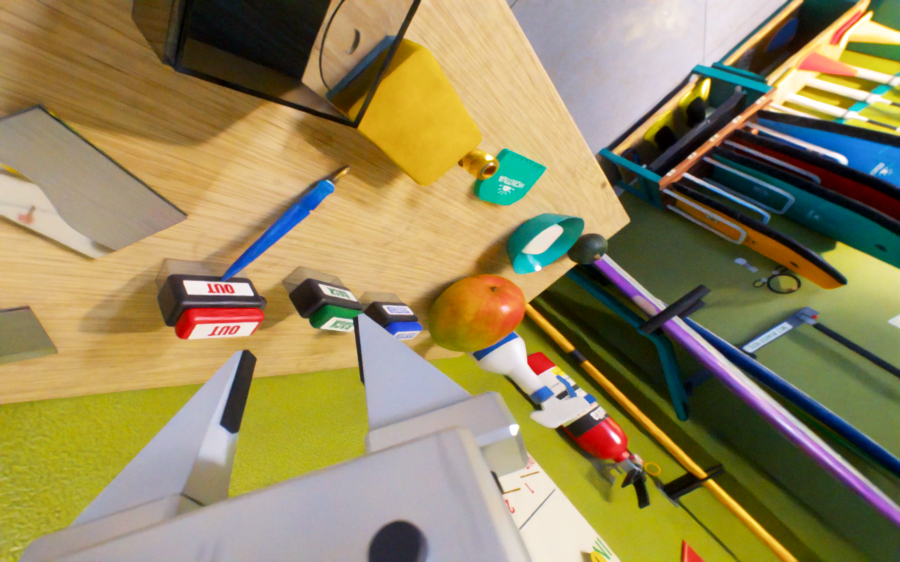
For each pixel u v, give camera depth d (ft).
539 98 1.114
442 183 1.194
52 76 0.554
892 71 6.489
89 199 0.692
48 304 0.836
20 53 0.520
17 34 0.506
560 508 1.999
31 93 0.557
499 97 1.031
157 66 0.607
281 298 1.238
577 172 1.581
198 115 0.692
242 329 0.887
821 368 6.272
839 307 6.293
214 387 0.340
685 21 5.404
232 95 0.695
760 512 4.202
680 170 6.365
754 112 6.120
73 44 0.540
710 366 3.585
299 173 0.898
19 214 0.656
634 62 5.546
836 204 5.246
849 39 5.895
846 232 5.726
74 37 0.535
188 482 0.249
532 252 1.817
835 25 5.750
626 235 8.335
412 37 0.779
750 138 5.997
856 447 4.881
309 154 0.872
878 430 5.804
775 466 6.349
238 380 0.349
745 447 6.600
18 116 0.556
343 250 1.206
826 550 4.487
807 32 6.680
